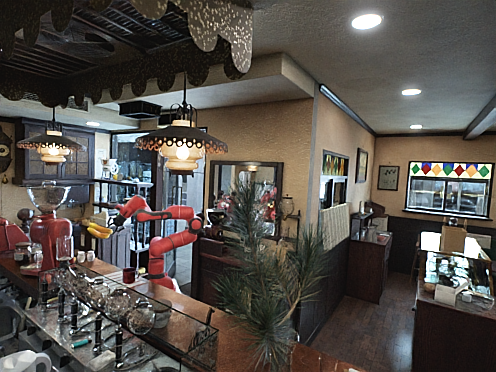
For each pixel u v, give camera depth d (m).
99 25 0.912
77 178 3.905
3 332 1.837
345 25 1.512
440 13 1.359
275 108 2.653
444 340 2.077
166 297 1.620
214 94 2.508
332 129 2.984
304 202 2.513
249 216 0.672
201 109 3.183
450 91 2.550
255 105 2.777
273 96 2.474
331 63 2.043
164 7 0.566
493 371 1.925
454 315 2.039
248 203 0.654
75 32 0.986
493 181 4.457
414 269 4.669
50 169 3.622
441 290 2.238
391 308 3.787
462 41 1.622
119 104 3.102
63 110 3.012
